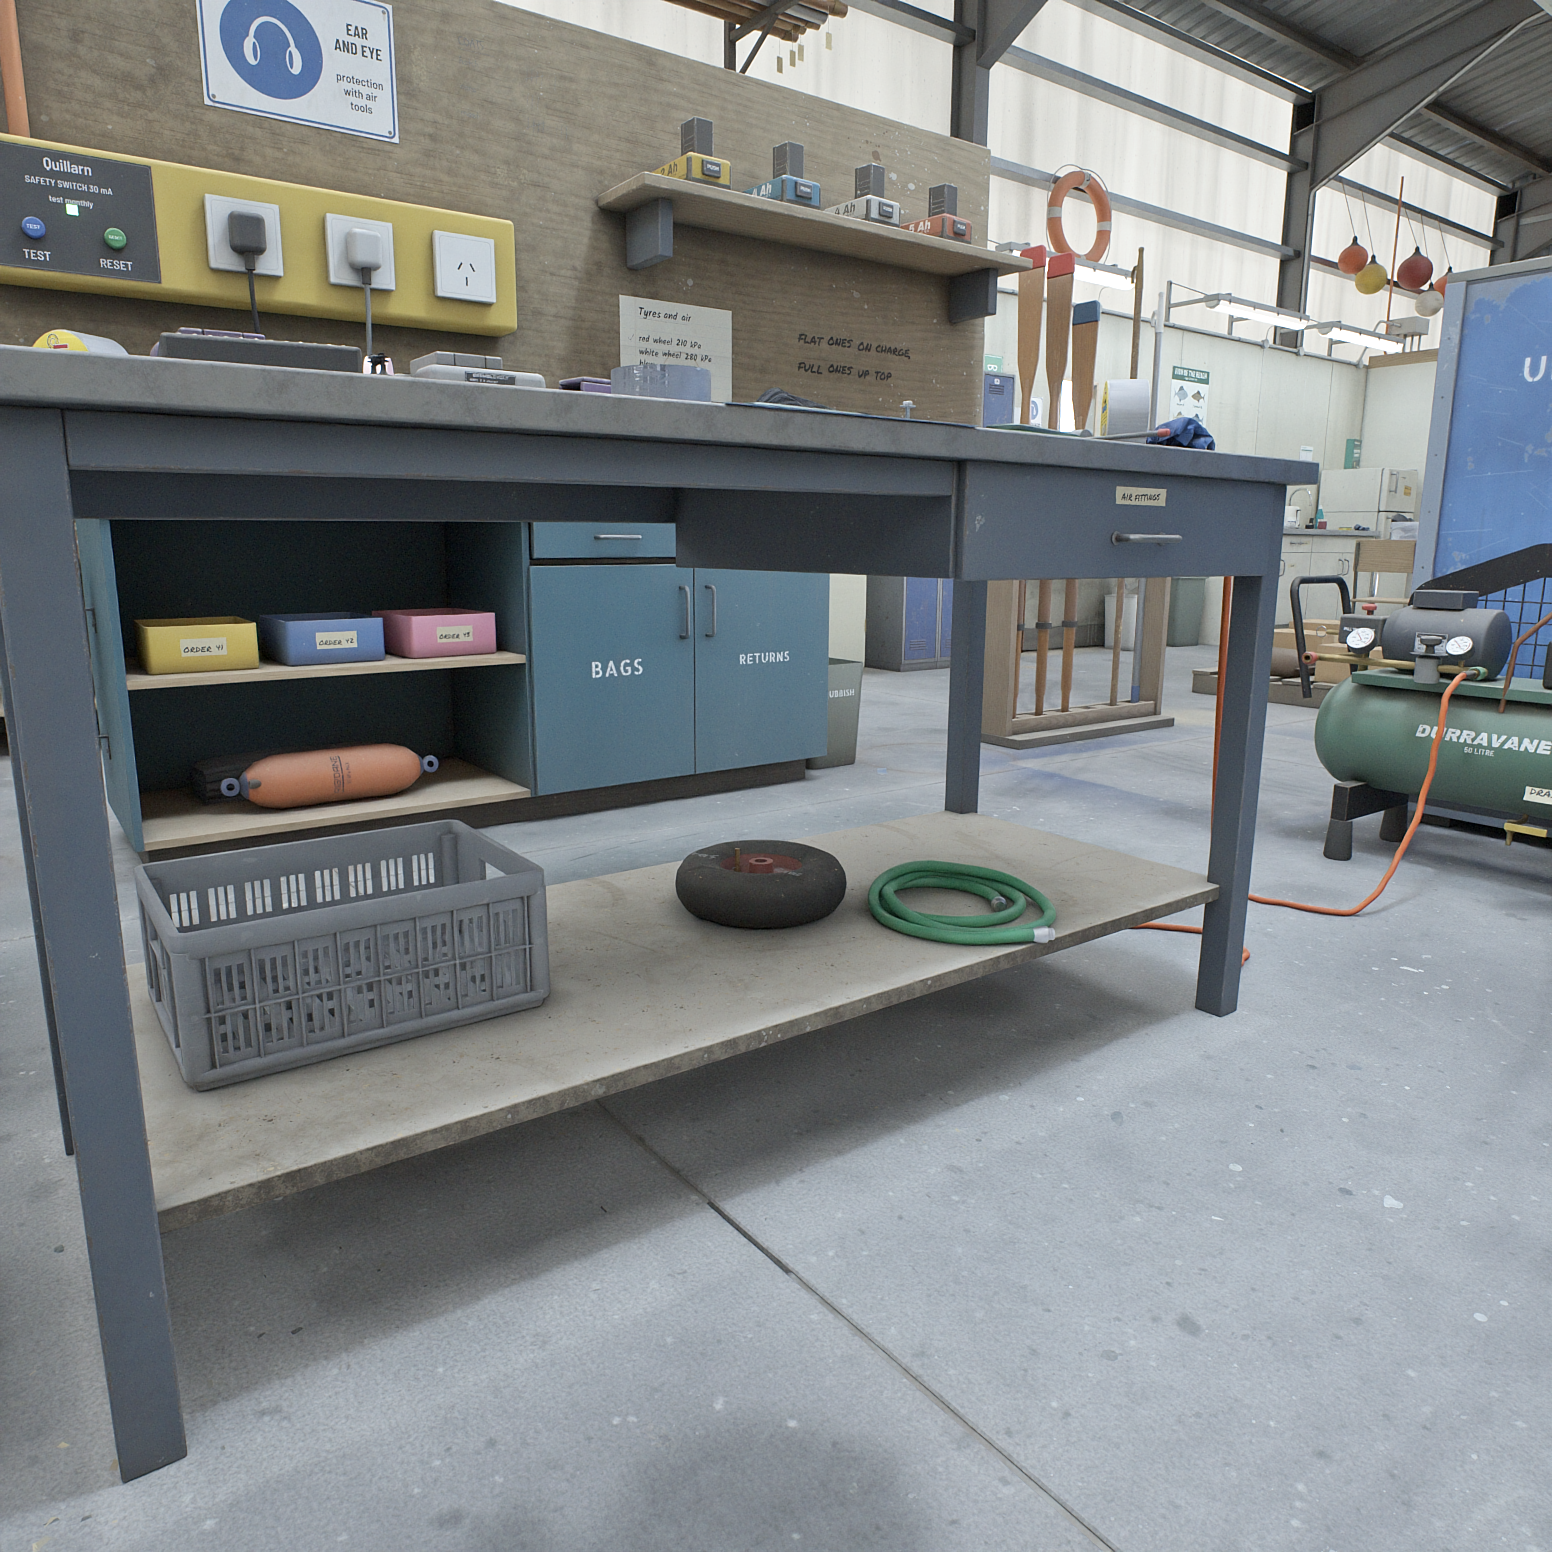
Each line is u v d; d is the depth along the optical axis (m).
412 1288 1.152
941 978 1.430
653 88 1.666
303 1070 1.153
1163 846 2.853
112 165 1.241
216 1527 0.868
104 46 1.266
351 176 1.443
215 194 1.305
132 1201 0.874
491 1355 1.057
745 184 1.787
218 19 1.325
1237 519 1.582
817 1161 1.397
